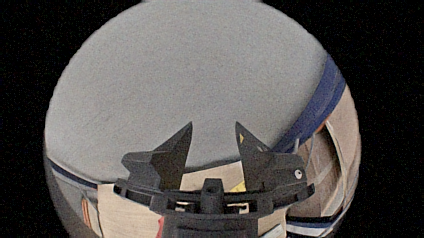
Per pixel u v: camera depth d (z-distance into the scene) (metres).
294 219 0.445
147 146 0.294
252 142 0.082
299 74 0.124
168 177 0.078
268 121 0.300
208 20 0.055
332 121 0.173
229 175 0.465
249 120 0.281
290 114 0.277
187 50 0.100
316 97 0.130
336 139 0.162
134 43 0.063
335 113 0.136
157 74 0.125
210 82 0.161
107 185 0.476
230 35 0.080
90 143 0.192
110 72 0.083
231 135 0.338
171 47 0.090
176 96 0.174
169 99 0.176
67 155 0.163
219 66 0.133
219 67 0.135
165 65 0.115
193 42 0.090
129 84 0.121
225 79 0.158
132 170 0.065
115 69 0.084
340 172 0.238
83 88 0.068
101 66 0.063
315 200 0.296
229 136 0.341
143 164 0.057
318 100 0.127
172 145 0.084
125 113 0.169
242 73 0.147
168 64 0.115
